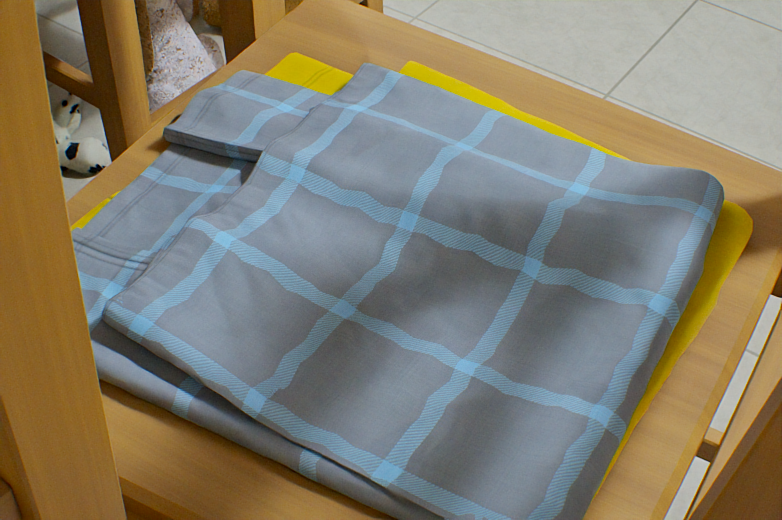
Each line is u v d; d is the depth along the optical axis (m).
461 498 0.488
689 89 1.481
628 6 1.625
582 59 1.526
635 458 0.523
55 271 0.261
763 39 1.572
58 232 0.254
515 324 0.566
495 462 0.499
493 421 0.517
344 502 0.506
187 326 0.549
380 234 0.608
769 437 0.290
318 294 0.573
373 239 0.607
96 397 0.307
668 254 0.561
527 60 1.522
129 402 0.545
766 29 1.591
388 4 1.618
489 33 1.567
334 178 0.622
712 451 0.842
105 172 0.667
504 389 0.532
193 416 0.529
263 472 0.517
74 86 1.087
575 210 0.589
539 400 0.524
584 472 0.488
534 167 0.632
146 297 0.558
